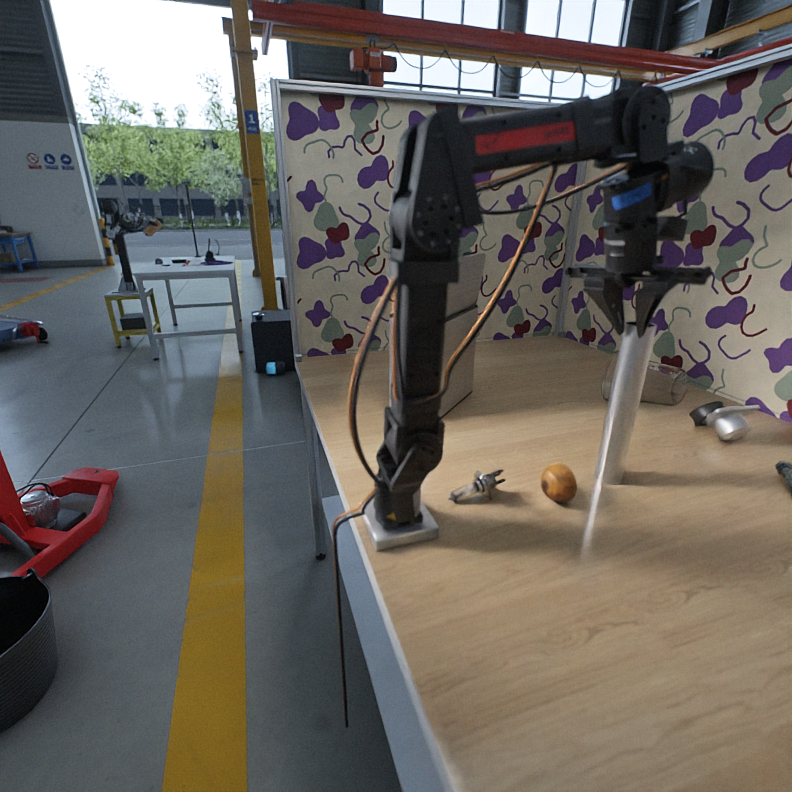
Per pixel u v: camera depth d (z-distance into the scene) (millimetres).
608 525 599
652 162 507
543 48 6436
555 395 1030
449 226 430
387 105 1130
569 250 1425
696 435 844
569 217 1404
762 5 10473
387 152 1170
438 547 559
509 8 11582
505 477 708
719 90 951
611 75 9303
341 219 1195
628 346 612
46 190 9475
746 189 924
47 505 1597
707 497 658
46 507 1601
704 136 993
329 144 1121
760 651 425
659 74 9675
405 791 728
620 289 595
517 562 535
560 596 487
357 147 1144
